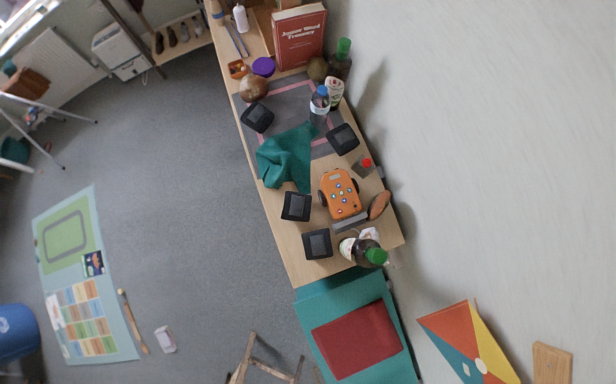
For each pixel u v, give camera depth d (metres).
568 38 0.124
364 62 0.575
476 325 0.360
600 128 0.125
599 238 0.147
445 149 0.407
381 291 0.966
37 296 1.285
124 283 1.357
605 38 0.086
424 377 0.880
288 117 0.746
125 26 1.026
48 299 1.287
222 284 1.381
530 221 0.253
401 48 0.408
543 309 0.240
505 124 0.254
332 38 0.695
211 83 1.617
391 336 0.908
